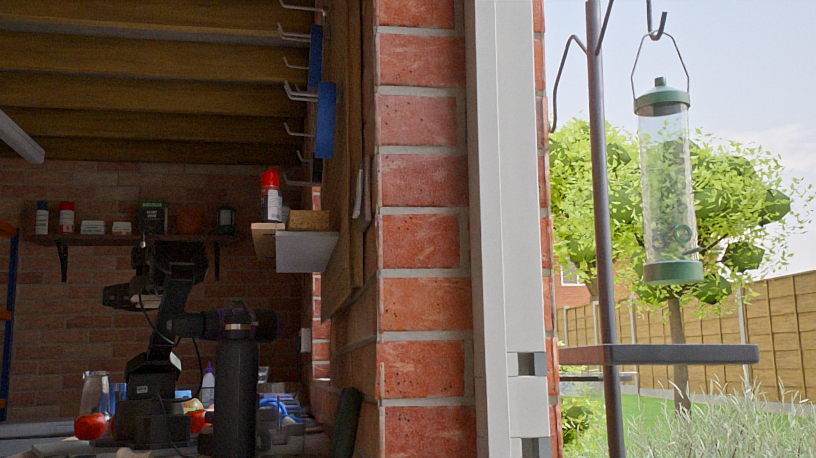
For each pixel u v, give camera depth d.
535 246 1.000
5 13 2.751
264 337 1.592
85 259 4.559
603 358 1.077
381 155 1.040
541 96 1.081
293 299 4.673
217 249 4.533
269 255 3.881
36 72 3.614
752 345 1.097
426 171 1.044
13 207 4.553
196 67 3.267
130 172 4.664
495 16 1.038
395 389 0.996
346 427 1.158
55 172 4.609
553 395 1.023
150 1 2.821
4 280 4.492
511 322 0.982
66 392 4.447
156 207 4.444
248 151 4.612
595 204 1.348
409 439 0.990
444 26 1.077
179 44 3.272
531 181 1.012
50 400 4.432
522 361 1.001
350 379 1.402
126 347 4.518
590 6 1.394
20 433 3.809
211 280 4.630
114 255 4.585
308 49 3.339
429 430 0.995
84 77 3.654
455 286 1.026
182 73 3.256
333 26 1.474
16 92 3.607
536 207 1.008
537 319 0.987
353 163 1.186
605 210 1.341
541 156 1.069
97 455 1.503
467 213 1.046
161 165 4.689
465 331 1.023
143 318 4.552
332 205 1.499
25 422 3.900
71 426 3.807
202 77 3.292
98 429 2.034
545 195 1.060
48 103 3.617
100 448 1.618
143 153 4.534
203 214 4.525
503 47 1.033
